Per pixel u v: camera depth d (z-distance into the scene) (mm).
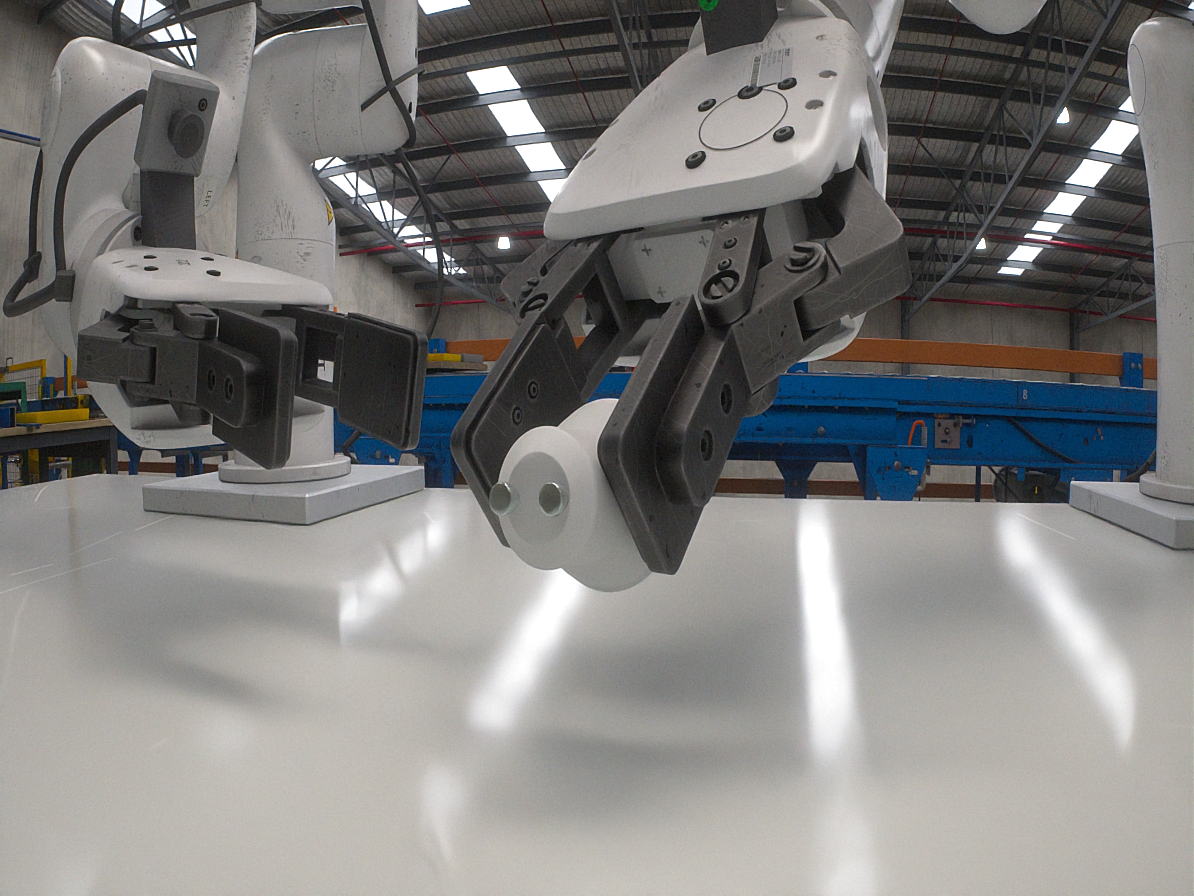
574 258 211
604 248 212
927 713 193
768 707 207
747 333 167
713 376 159
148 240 272
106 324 206
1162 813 119
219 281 233
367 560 387
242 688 206
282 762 164
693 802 158
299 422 278
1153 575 310
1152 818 119
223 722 181
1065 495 2346
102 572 323
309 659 236
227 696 198
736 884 127
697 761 177
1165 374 436
